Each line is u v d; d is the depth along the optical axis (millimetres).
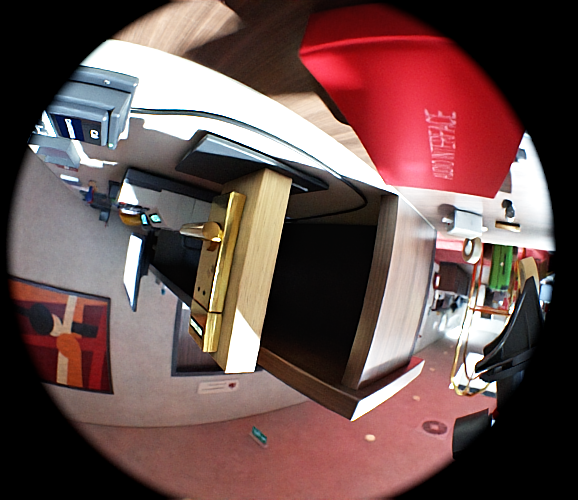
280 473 1498
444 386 3563
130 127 231
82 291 1381
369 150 136
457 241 3442
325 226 663
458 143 93
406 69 61
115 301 1563
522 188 152
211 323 301
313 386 334
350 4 62
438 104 73
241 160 285
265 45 106
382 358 335
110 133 171
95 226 1428
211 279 304
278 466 1603
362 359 307
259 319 307
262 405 2564
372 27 54
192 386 2004
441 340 7737
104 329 1488
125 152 320
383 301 306
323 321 609
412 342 421
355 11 59
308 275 678
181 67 129
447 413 2496
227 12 77
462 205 269
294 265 726
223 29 92
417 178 153
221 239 303
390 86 75
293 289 711
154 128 235
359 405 274
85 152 316
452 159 110
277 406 2720
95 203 1053
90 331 1407
